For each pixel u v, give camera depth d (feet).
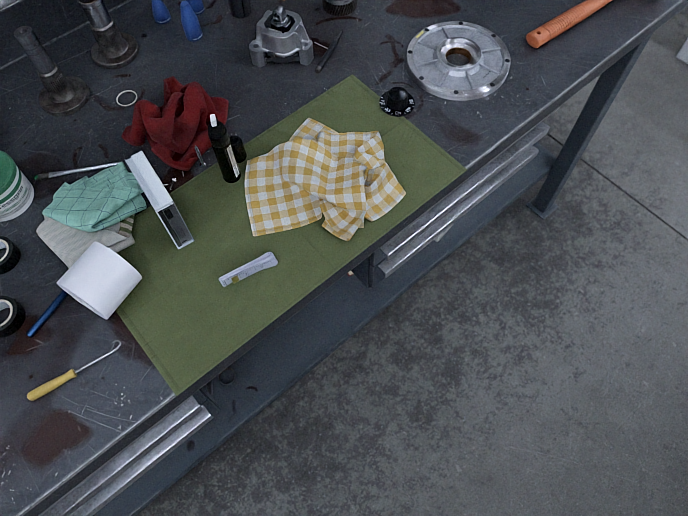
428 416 5.231
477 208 5.435
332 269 2.748
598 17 3.541
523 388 5.331
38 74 3.101
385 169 2.912
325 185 2.874
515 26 3.518
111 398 2.480
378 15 3.593
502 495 4.899
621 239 6.055
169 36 3.549
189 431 3.059
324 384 5.394
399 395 5.328
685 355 5.441
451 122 3.167
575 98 7.003
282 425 5.223
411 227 3.342
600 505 4.841
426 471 5.006
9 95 3.346
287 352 4.804
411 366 5.457
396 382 5.387
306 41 3.325
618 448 5.056
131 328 2.629
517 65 3.361
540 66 3.353
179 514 4.887
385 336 5.606
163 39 3.537
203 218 2.903
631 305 5.697
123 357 2.567
